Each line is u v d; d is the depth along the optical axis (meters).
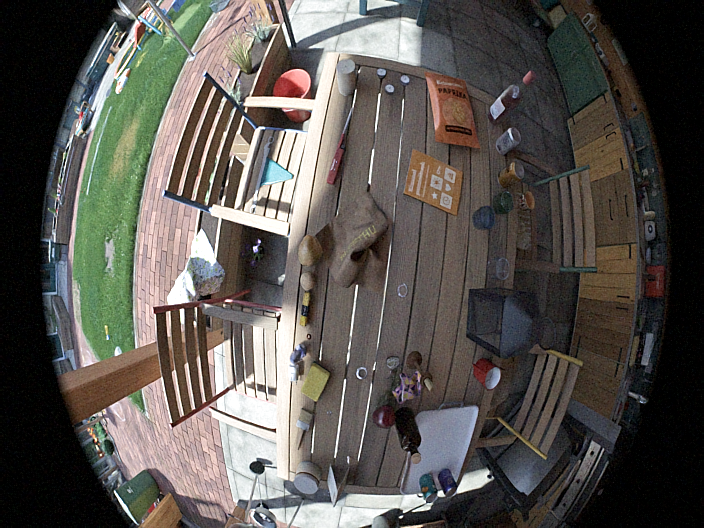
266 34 1.028
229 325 0.966
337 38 1.487
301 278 0.639
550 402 0.642
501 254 0.674
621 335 0.640
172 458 1.348
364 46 1.482
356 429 0.655
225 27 1.513
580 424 0.647
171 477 1.331
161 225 1.436
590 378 0.908
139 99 1.464
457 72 1.476
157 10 0.644
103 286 1.348
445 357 0.663
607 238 0.938
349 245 0.646
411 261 0.674
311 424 0.656
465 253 0.674
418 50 1.482
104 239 1.416
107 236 1.386
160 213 1.440
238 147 1.198
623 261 0.717
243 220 0.761
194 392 0.708
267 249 1.420
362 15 1.497
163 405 1.376
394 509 1.350
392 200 0.680
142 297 1.414
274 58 1.159
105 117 1.455
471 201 0.681
